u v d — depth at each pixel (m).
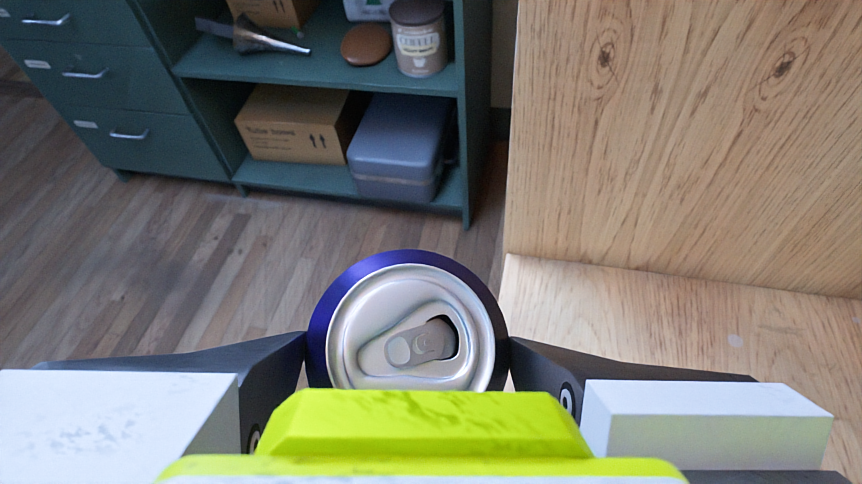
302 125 1.462
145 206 1.682
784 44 0.266
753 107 0.299
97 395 0.074
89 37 1.228
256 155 1.603
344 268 1.464
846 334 0.398
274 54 1.269
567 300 0.435
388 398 0.054
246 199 1.667
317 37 1.303
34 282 1.519
